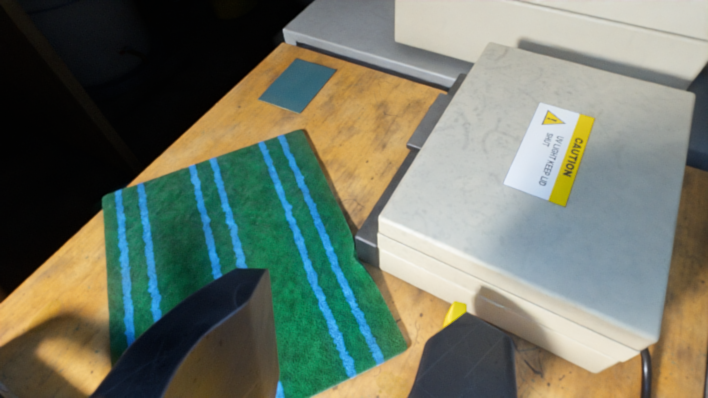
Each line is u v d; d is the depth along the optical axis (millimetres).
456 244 299
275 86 571
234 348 124
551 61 414
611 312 263
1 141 1870
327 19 665
